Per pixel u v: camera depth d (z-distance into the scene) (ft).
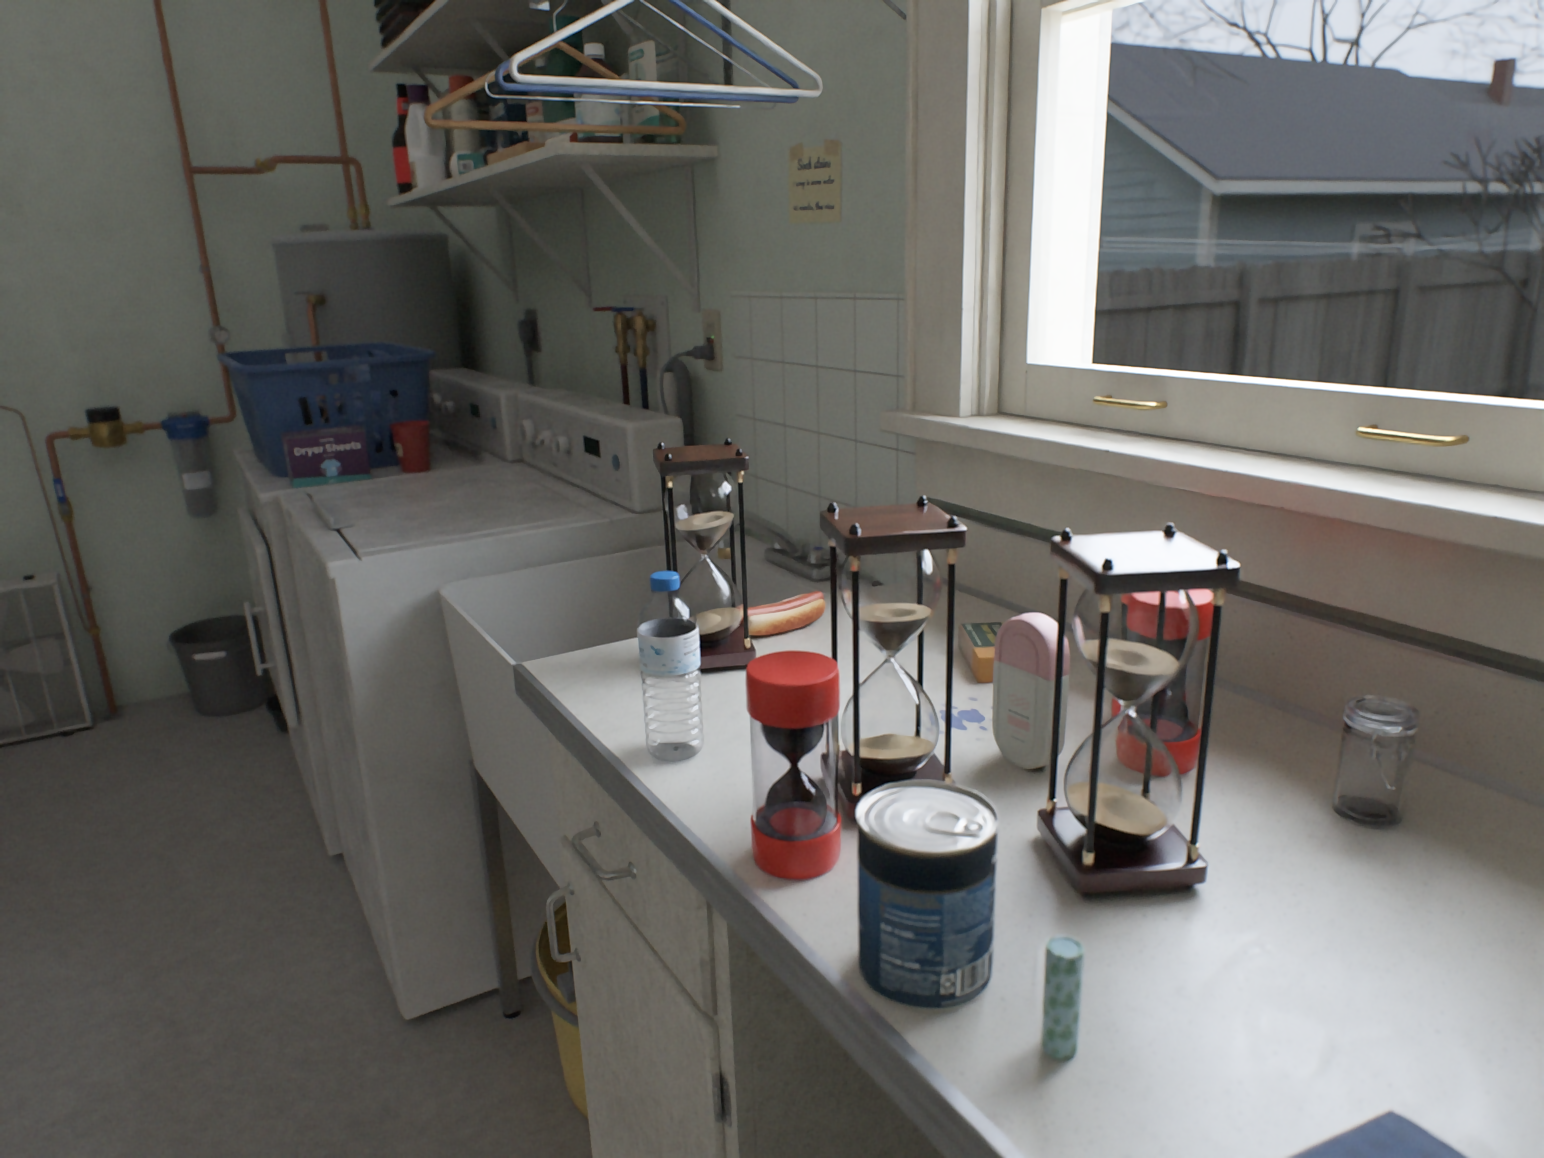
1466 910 2.377
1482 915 2.357
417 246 10.252
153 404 11.105
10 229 10.159
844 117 5.035
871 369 5.173
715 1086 3.184
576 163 6.095
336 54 11.161
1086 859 2.446
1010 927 2.376
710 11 5.932
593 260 8.085
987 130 4.288
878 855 2.069
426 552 5.796
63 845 8.770
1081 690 3.641
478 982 6.618
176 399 11.199
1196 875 2.455
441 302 10.623
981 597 4.650
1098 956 2.267
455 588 5.817
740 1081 3.125
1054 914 2.416
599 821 3.700
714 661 3.889
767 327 5.966
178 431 10.876
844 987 2.196
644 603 6.417
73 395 10.736
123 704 11.659
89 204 10.419
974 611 4.487
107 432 10.578
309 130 11.207
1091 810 2.409
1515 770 2.855
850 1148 3.445
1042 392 4.406
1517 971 2.174
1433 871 2.527
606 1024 4.099
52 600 11.081
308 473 7.577
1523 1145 1.758
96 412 10.528
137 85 10.379
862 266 5.120
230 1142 5.682
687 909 3.089
